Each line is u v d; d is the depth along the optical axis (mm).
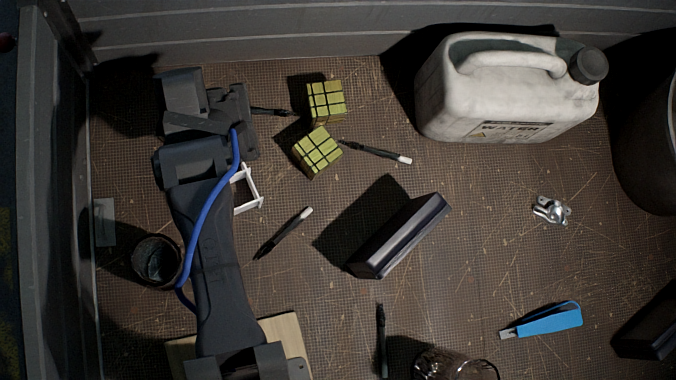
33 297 710
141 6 865
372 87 1143
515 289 1125
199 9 905
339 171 1113
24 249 717
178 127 732
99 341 1018
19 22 754
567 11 1011
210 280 628
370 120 1134
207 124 732
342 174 1113
